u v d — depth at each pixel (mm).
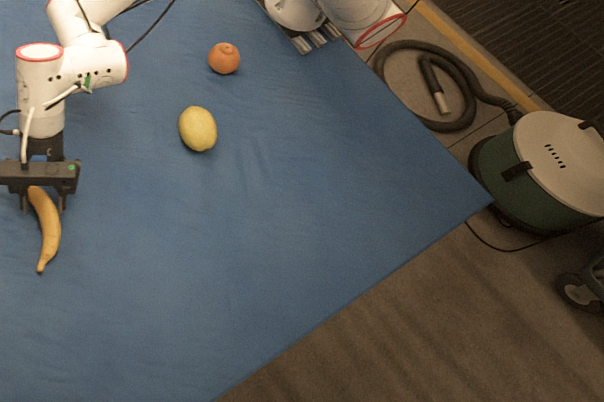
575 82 2275
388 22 1022
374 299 1648
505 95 2190
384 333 1591
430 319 1627
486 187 1800
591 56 2378
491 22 2453
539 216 1681
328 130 1109
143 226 950
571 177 1573
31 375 798
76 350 823
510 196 1724
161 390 801
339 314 1612
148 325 853
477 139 2045
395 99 1174
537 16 2503
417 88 2170
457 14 2463
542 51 2362
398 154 1089
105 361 817
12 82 1109
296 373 1505
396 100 1172
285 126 1105
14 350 815
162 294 884
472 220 1838
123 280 892
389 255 959
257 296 896
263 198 1004
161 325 855
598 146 1601
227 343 848
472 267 1738
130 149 1040
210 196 996
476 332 1616
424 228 997
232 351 842
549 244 1811
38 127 838
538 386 1542
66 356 817
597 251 1811
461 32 2387
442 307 1652
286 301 895
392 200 1025
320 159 1065
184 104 1115
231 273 915
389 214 1007
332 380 1503
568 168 1579
